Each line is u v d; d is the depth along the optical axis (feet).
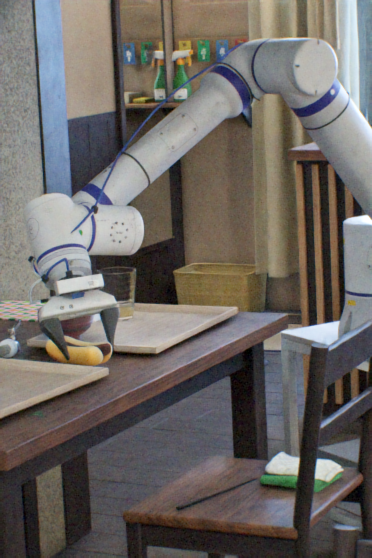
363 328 10.169
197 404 18.298
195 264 23.800
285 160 22.533
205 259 23.888
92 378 9.633
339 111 11.437
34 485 12.515
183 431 17.205
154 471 15.807
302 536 9.724
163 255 23.450
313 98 11.335
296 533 9.723
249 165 23.306
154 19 22.805
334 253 17.097
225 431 17.115
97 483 15.512
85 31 21.322
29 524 12.470
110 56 21.926
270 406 18.056
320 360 9.480
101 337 10.893
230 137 23.367
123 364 10.154
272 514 10.011
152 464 16.046
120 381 9.711
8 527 8.607
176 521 10.050
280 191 22.375
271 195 22.395
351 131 11.523
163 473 15.726
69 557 13.498
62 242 10.237
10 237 12.851
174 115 11.367
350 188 11.857
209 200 23.693
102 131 21.779
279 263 22.513
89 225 10.423
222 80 11.469
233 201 23.520
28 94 13.014
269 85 11.418
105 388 9.556
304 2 21.880
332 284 17.168
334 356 9.714
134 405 9.517
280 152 22.315
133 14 22.266
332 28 20.451
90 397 9.358
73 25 21.049
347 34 20.478
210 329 11.077
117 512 14.611
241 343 10.801
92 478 15.675
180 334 10.629
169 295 23.657
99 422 9.158
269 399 18.362
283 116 22.337
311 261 17.290
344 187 16.976
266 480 10.561
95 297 10.225
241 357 11.266
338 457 13.140
